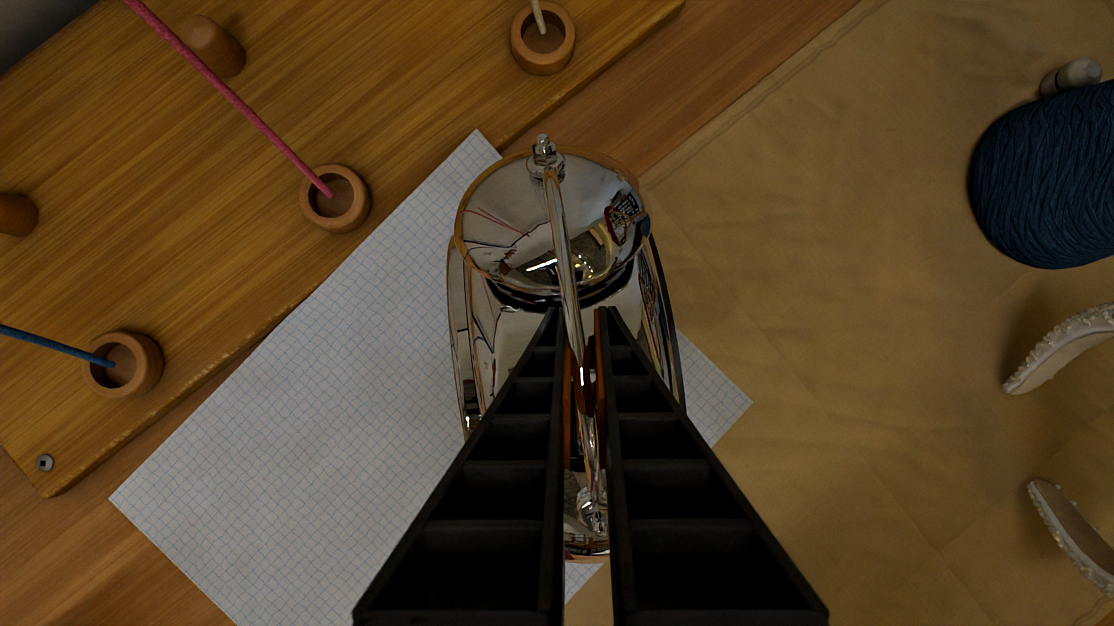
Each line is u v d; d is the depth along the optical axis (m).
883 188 0.398
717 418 0.389
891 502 0.391
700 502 0.104
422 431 0.384
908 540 0.391
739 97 0.399
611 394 0.122
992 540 0.393
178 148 0.370
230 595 0.379
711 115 0.398
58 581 0.377
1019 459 0.395
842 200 0.397
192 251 0.368
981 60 0.403
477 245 0.180
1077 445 0.397
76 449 0.362
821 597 0.389
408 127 0.374
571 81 0.378
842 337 0.394
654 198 0.393
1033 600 0.393
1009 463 0.395
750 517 0.089
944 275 0.397
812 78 0.399
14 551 0.377
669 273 0.392
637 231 0.181
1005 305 0.398
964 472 0.394
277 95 0.372
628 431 0.115
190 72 0.371
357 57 0.374
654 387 0.126
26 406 0.362
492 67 0.376
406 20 0.376
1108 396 0.398
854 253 0.396
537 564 0.091
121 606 0.378
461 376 0.190
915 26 0.402
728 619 0.073
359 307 0.384
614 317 0.157
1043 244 0.368
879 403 0.393
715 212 0.394
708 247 0.393
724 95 0.398
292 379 0.384
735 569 0.091
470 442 0.108
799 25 0.401
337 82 0.374
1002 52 0.403
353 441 0.383
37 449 0.362
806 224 0.396
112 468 0.380
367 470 0.383
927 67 0.401
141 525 0.379
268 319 0.368
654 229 0.393
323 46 0.374
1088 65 0.373
